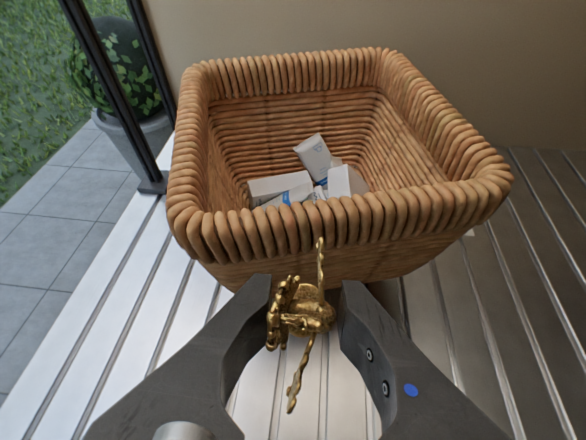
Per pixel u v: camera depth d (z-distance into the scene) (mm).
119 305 444
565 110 607
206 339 109
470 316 431
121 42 1159
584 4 477
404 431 84
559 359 394
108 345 408
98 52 410
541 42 522
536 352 406
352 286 142
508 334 415
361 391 371
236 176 533
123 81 1186
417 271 478
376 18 522
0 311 1290
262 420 353
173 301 448
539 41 521
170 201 245
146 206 570
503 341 409
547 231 528
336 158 506
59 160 1933
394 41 546
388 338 114
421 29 527
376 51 432
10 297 1331
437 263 487
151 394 89
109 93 454
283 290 136
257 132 497
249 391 372
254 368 388
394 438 82
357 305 130
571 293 453
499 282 465
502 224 538
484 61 555
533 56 540
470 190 249
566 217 548
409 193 247
